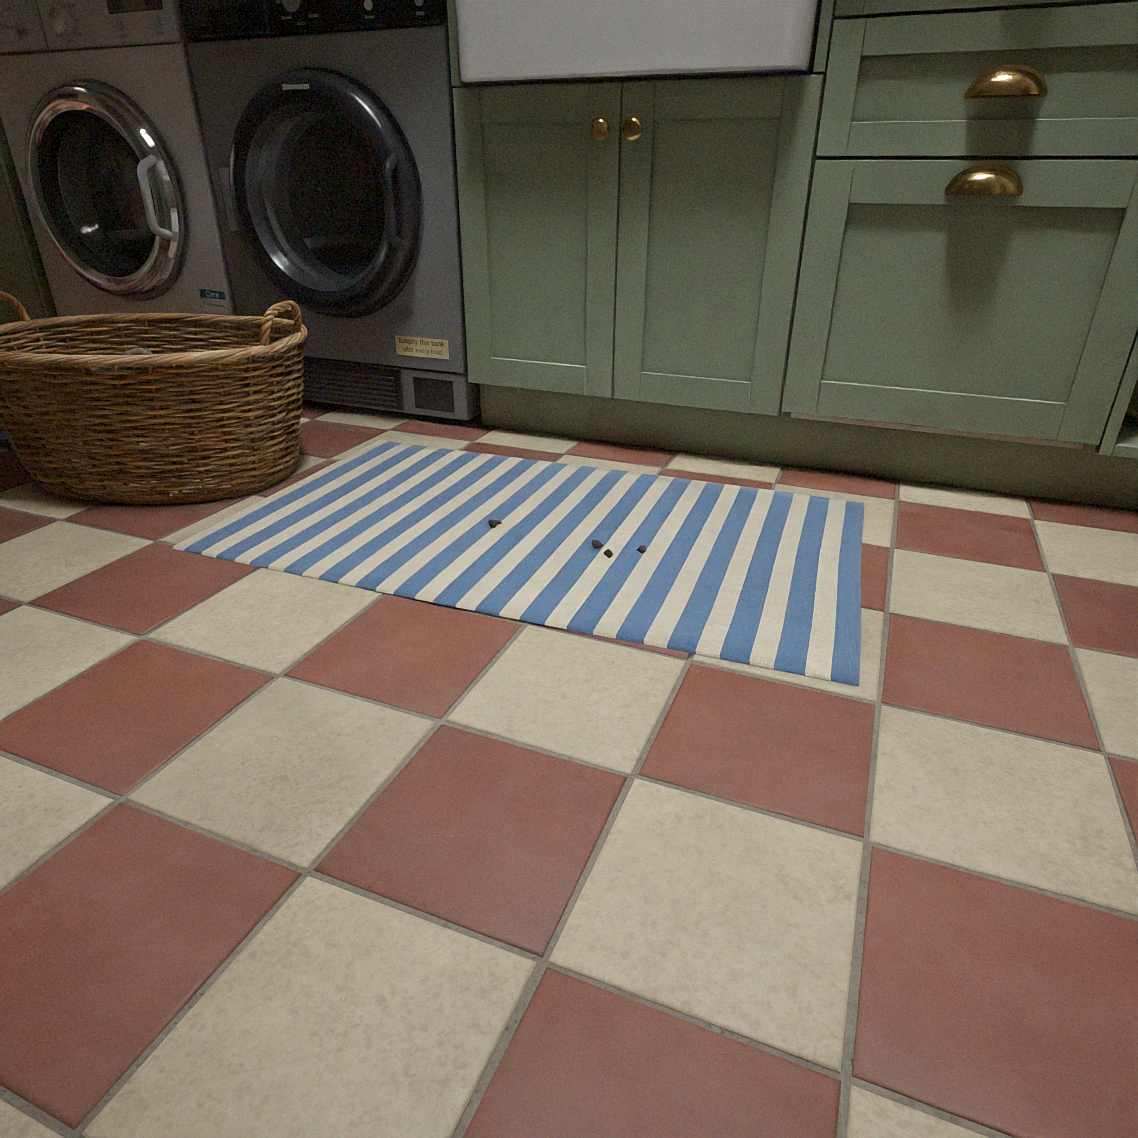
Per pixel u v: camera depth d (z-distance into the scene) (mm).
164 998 519
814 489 1363
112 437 1215
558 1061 483
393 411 1795
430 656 887
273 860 627
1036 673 862
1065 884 606
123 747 745
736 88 1206
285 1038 495
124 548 1138
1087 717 793
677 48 1182
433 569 1069
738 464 1479
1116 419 1198
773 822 662
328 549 1124
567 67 1252
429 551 1119
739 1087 470
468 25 1282
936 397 1283
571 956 548
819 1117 455
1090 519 1249
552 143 1353
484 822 661
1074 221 1122
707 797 692
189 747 749
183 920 573
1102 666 875
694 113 1243
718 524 1211
